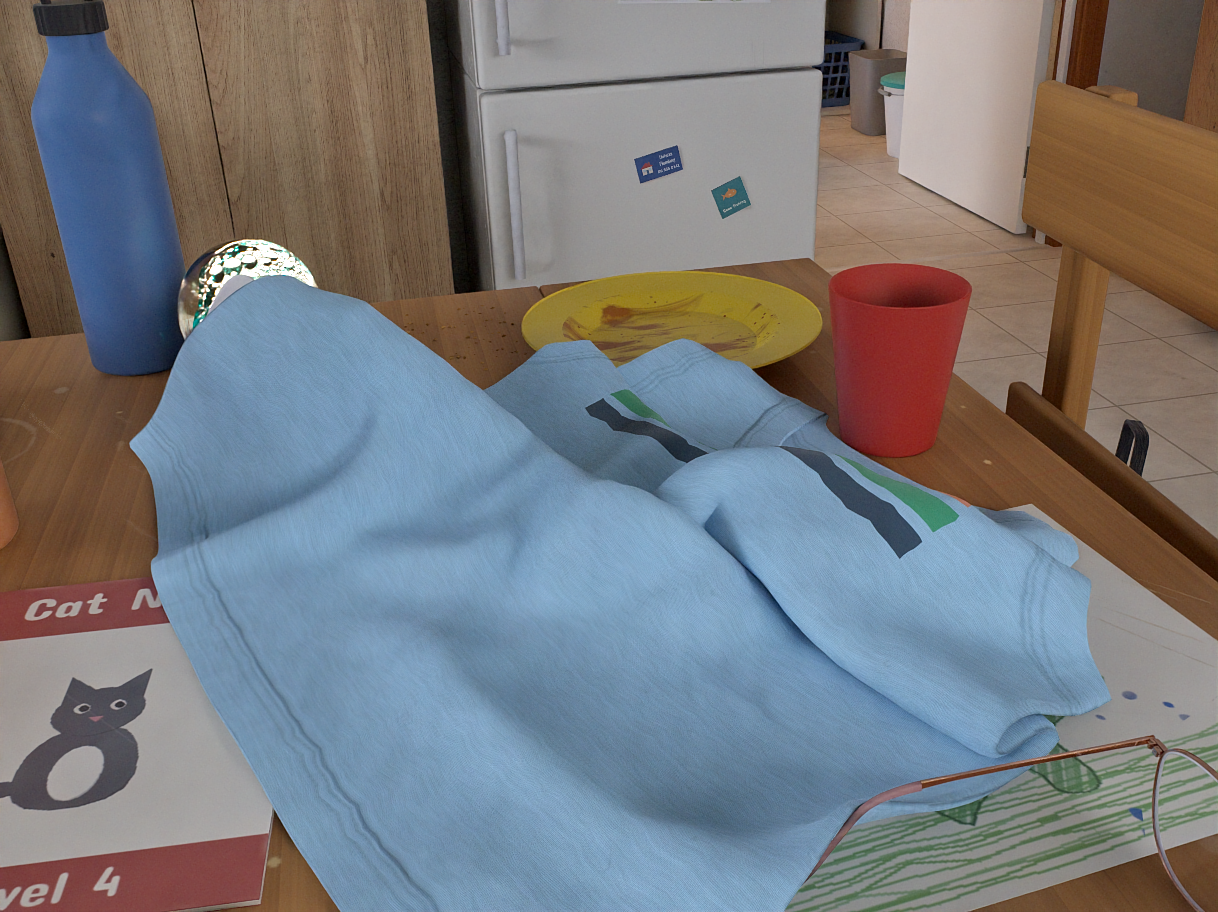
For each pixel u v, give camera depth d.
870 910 0.372
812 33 2.301
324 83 2.391
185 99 2.350
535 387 0.708
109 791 0.430
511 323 0.854
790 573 0.484
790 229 2.469
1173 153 0.674
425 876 0.380
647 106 2.296
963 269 3.259
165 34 2.292
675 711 0.455
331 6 2.332
